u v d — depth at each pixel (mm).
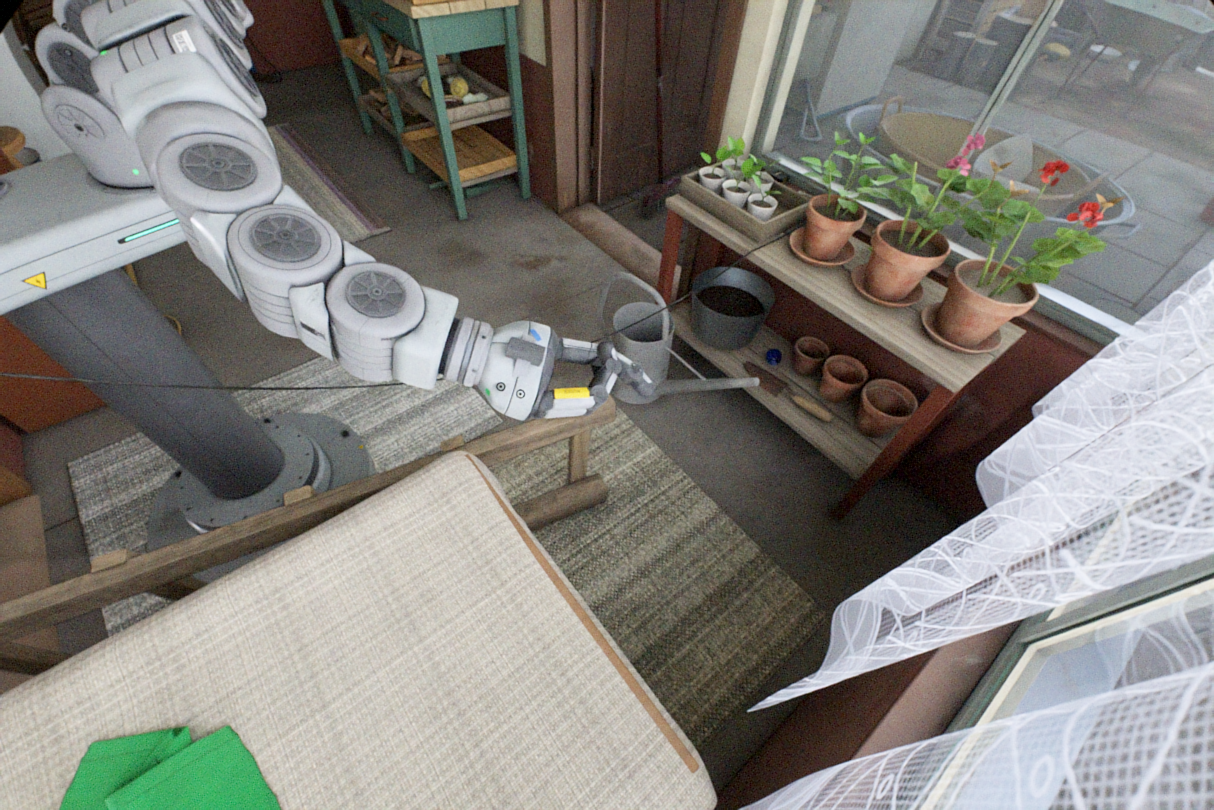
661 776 595
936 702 608
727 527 1406
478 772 592
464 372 426
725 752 1079
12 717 593
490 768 595
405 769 591
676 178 2440
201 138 381
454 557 754
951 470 1406
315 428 1490
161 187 393
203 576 1205
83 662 635
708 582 1305
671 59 2210
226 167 376
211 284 1957
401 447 1519
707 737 1090
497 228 2297
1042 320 1086
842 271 1185
